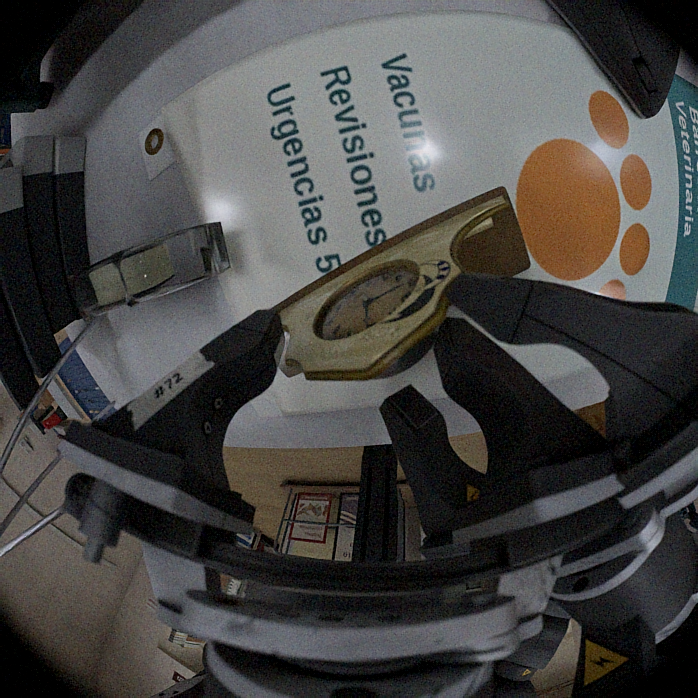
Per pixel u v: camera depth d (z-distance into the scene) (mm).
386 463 394
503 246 113
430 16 51
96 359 215
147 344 185
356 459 1736
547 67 53
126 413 51
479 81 70
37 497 826
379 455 410
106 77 56
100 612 764
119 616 906
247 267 139
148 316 168
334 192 113
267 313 90
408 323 71
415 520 1846
